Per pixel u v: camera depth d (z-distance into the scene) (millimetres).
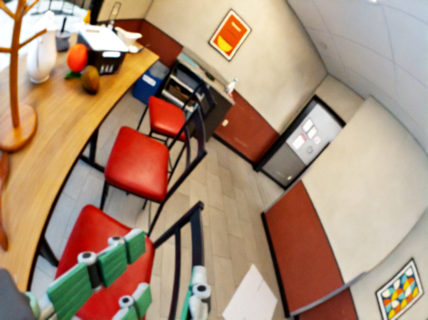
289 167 4375
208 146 3118
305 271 1857
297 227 2240
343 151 1939
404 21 347
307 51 2533
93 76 403
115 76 594
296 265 2010
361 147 1687
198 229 451
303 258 1964
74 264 335
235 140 3611
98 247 437
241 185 3134
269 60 2634
